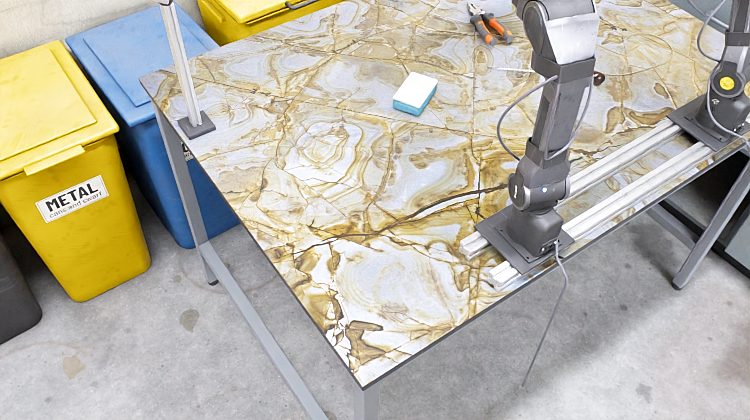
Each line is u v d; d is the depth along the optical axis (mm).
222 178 1305
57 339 1963
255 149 1357
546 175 1043
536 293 2100
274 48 1574
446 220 1247
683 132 1409
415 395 1873
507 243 1169
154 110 1562
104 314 2021
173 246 2190
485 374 1918
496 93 1484
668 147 1385
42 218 1720
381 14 1672
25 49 1878
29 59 1806
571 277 2141
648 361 1954
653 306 2076
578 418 1838
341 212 1255
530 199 1062
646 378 1919
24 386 1866
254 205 1262
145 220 2258
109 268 2006
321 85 1491
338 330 1093
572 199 1284
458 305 1128
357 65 1539
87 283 1992
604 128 1418
